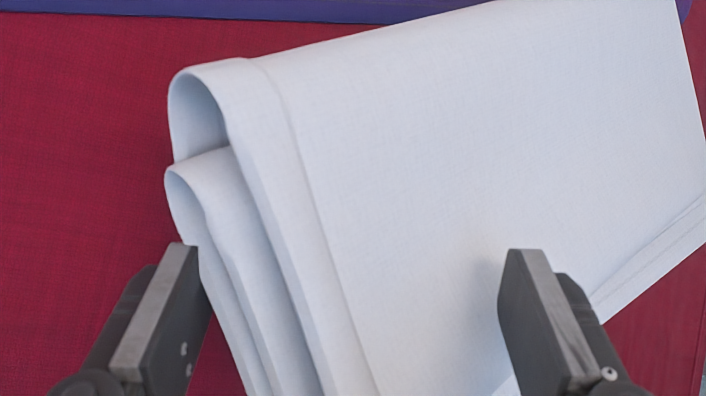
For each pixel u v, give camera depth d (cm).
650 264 21.2
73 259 14.8
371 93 11.1
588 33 17.1
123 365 8.9
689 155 21.8
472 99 13.3
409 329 11.6
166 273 10.9
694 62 27.8
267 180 9.4
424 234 12.3
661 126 20.8
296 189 9.8
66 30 14.5
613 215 16.9
